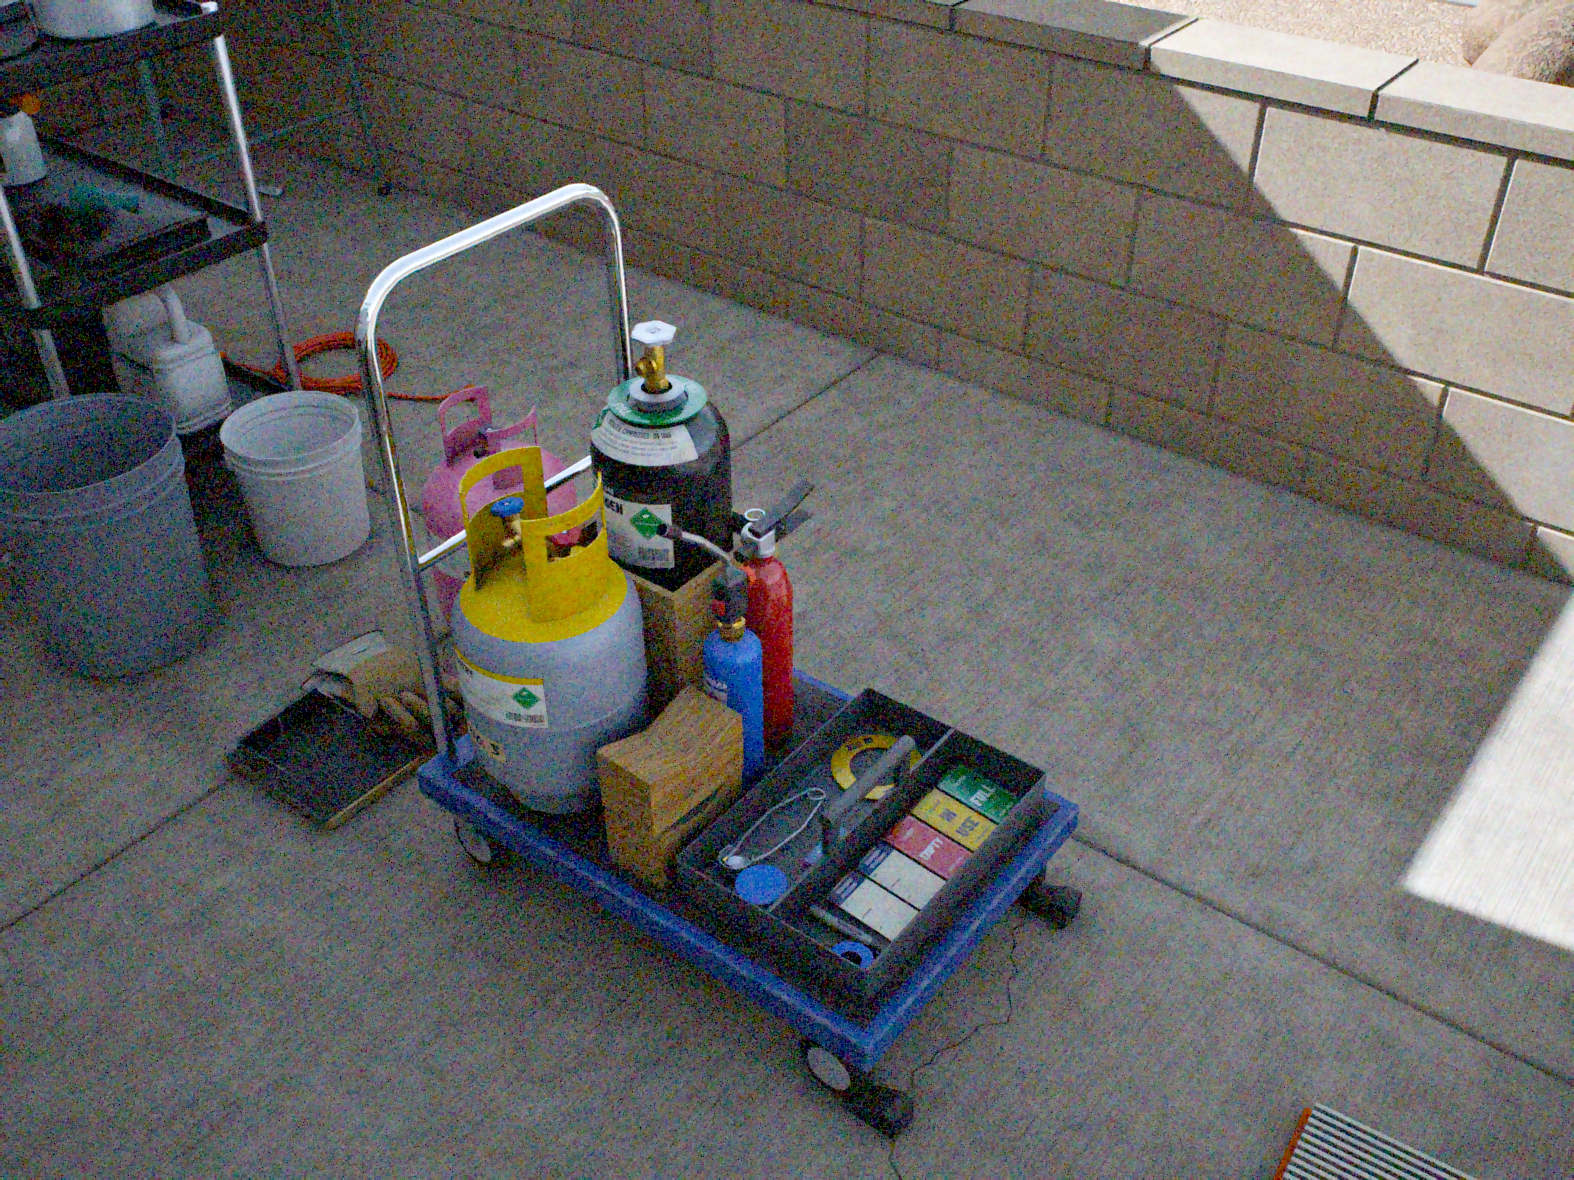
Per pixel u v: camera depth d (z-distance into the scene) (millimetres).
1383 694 2398
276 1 4077
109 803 2220
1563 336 2442
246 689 2425
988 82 2864
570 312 3496
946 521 2797
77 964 1982
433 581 2657
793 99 3171
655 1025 1899
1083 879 2089
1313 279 2655
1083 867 2107
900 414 3112
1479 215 2433
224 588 2644
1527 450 2566
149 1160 1752
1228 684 2420
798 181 3264
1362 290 2610
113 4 2334
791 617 1950
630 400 1884
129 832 2173
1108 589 2626
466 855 2133
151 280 2489
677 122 3396
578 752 1852
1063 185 2871
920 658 2477
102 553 2306
